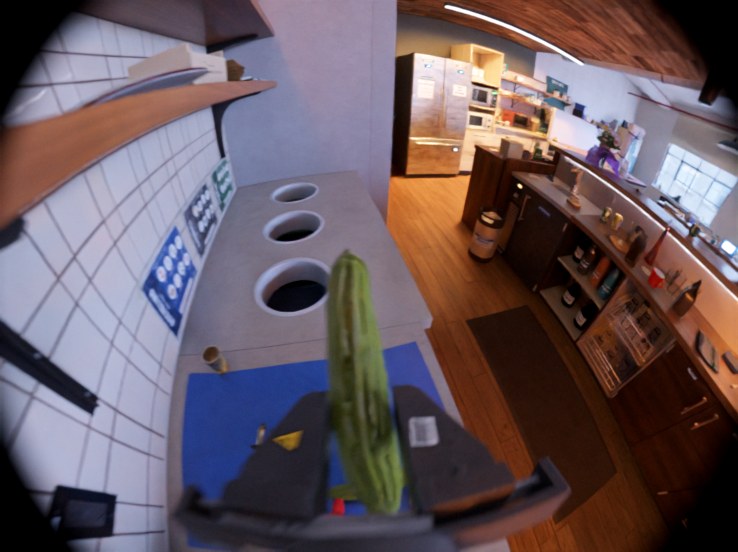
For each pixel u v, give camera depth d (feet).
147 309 1.477
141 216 1.459
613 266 4.341
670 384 2.095
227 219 3.374
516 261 6.584
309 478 0.262
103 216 0.998
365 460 0.373
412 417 0.376
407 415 0.382
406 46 8.687
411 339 2.020
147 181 1.509
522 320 5.637
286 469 0.275
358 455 0.383
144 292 1.458
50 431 0.388
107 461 0.634
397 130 11.239
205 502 0.203
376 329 0.559
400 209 9.279
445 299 6.158
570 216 4.408
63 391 0.525
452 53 8.976
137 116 0.367
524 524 0.181
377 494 0.340
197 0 0.795
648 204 3.495
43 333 0.491
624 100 10.758
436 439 0.321
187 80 0.738
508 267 7.075
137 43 0.865
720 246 5.330
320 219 3.286
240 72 1.755
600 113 11.784
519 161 5.780
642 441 2.403
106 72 0.698
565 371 4.525
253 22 1.680
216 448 1.291
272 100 3.361
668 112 8.433
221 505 0.187
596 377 4.194
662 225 3.025
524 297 6.203
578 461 2.996
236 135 3.585
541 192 5.117
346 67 3.252
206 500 0.206
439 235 8.123
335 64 3.178
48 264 0.559
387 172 4.791
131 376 1.116
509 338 5.274
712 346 1.656
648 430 2.340
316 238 2.986
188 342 1.891
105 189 0.990
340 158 4.395
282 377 1.748
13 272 0.362
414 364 1.856
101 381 0.824
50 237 0.567
